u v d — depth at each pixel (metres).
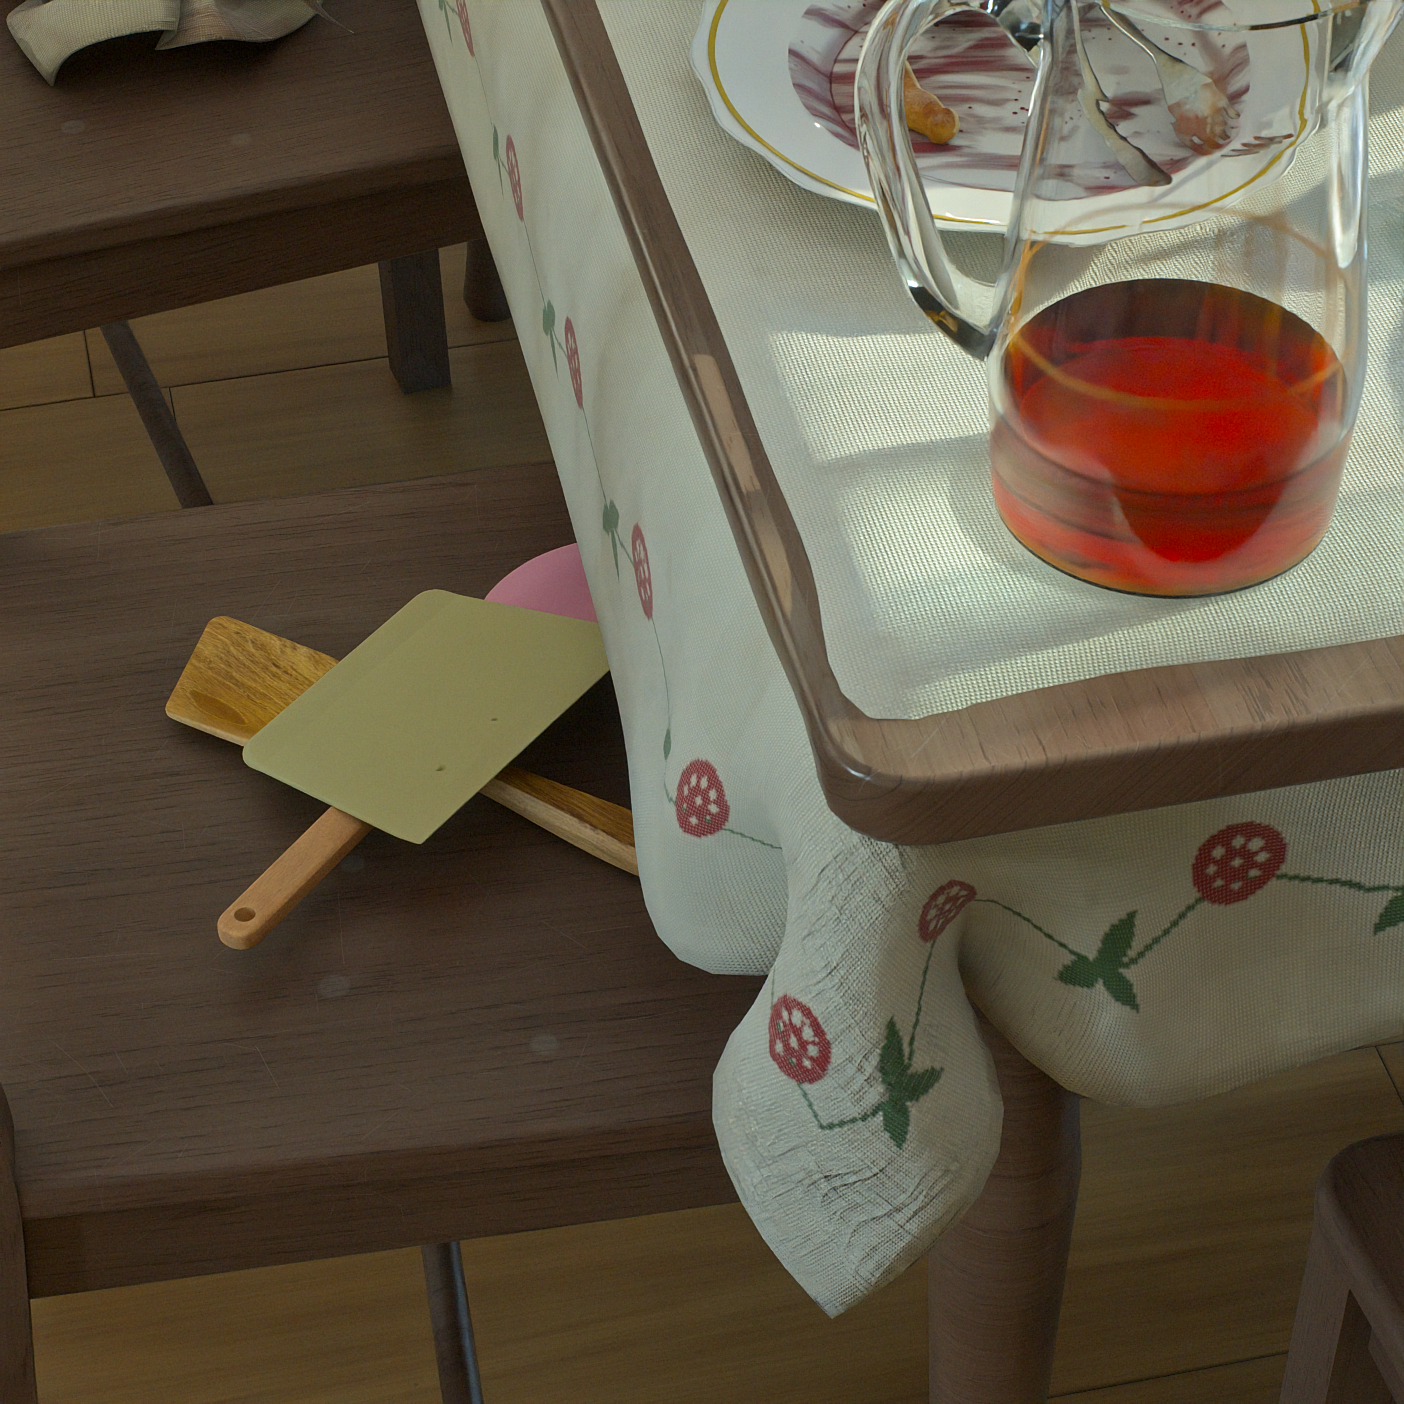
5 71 1.947
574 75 1.383
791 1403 1.844
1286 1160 1.961
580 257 1.355
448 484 1.677
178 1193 1.376
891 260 1.277
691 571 1.215
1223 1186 1.948
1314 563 1.144
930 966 1.144
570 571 1.585
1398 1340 1.308
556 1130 1.384
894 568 1.143
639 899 1.474
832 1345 1.871
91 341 2.531
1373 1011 1.234
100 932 1.463
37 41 1.925
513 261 1.530
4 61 1.955
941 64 1.362
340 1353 1.871
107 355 2.519
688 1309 1.890
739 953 1.243
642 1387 1.853
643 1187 1.433
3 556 1.642
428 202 1.926
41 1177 1.367
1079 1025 1.181
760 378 1.226
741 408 1.217
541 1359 1.867
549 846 1.497
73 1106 1.393
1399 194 1.306
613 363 1.309
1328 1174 1.363
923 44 1.374
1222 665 1.117
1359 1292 1.333
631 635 1.333
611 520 1.346
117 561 1.638
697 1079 1.400
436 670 1.533
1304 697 1.106
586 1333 1.879
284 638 1.578
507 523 1.656
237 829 1.507
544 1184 1.422
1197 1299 1.891
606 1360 1.866
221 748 1.544
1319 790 1.166
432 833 1.445
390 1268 1.912
